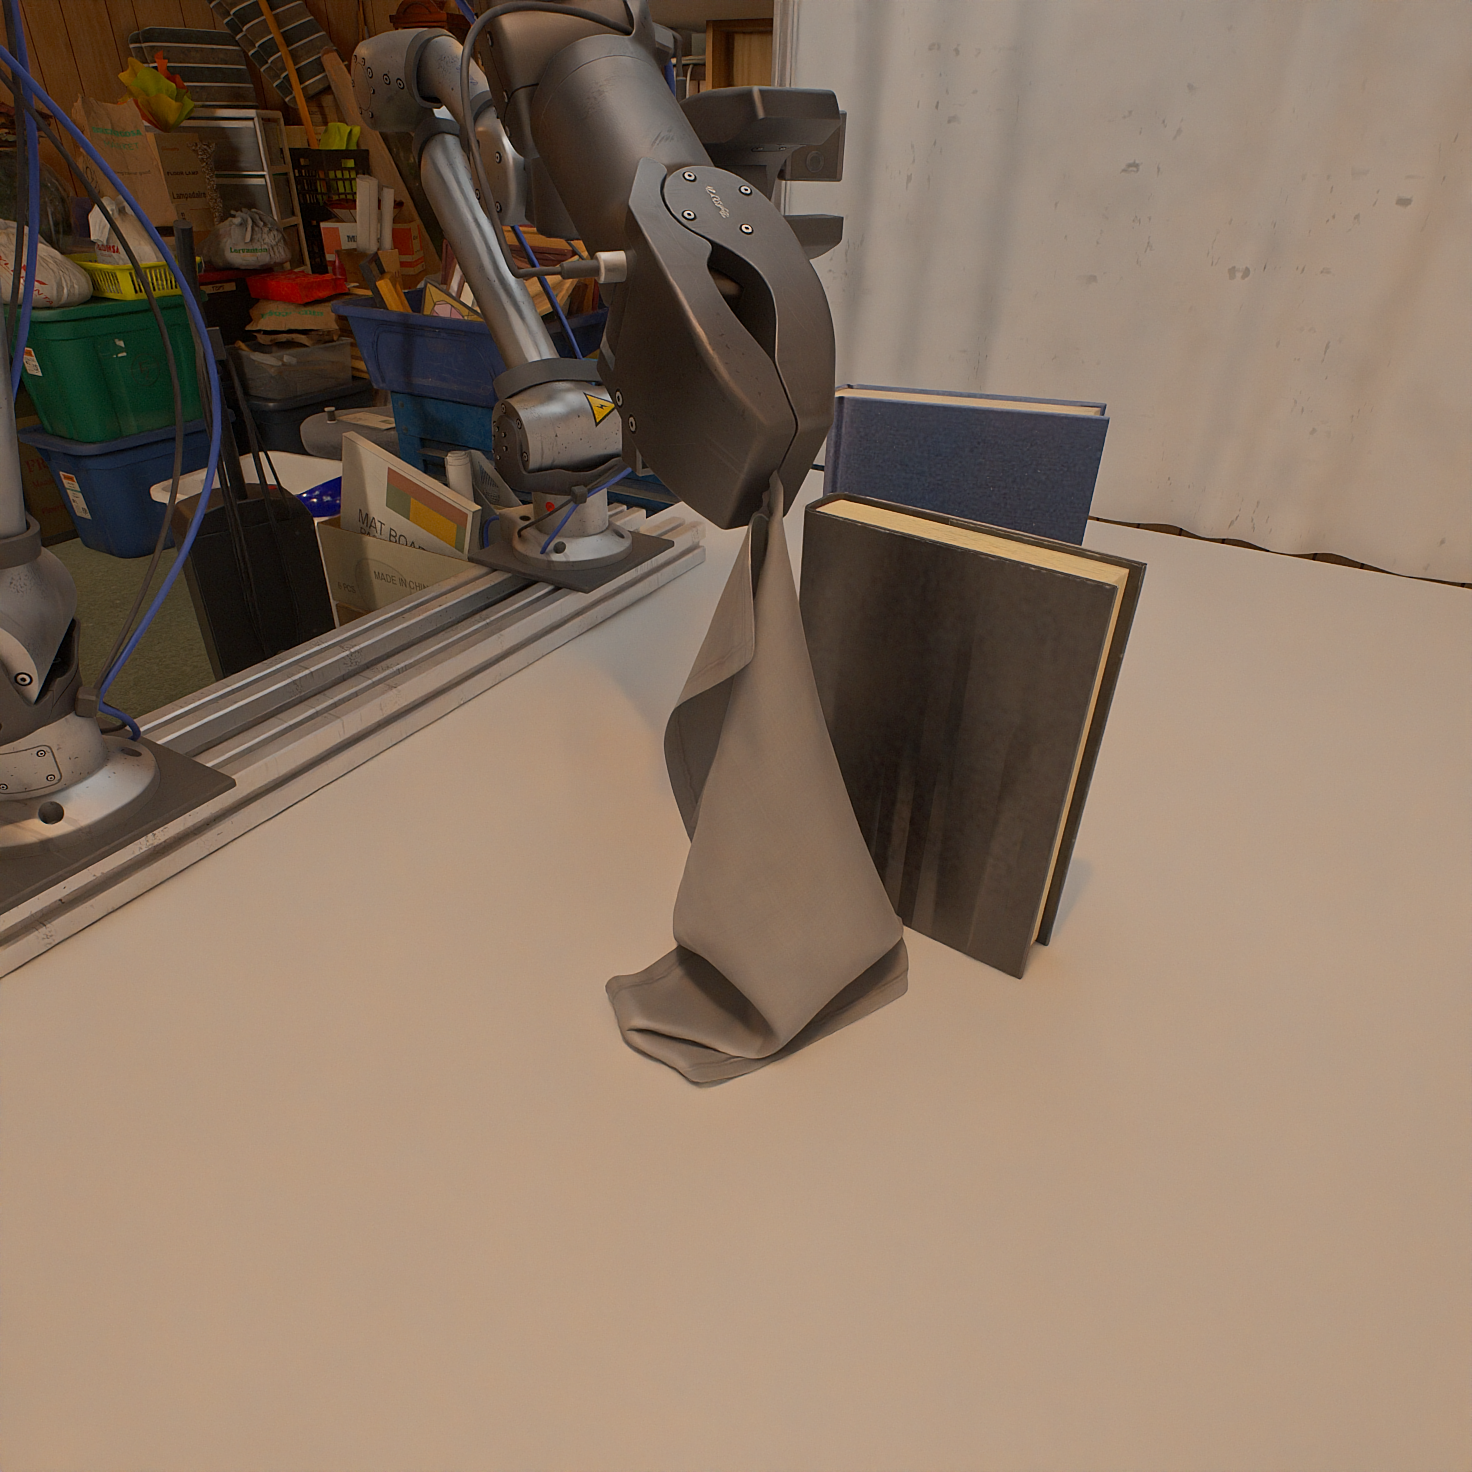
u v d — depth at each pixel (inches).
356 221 195.24
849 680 19.18
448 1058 17.81
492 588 32.66
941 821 19.21
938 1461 12.51
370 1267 14.51
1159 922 21.27
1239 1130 16.80
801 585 19.01
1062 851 19.32
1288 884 22.45
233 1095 17.04
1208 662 32.04
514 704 28.87
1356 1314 14.18
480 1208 15.34
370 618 30.04
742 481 14.52
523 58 16.63
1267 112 35.44
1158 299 39.42
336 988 19.21
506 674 30.09
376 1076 17.44
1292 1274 14.67
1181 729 28.33
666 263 13.85
